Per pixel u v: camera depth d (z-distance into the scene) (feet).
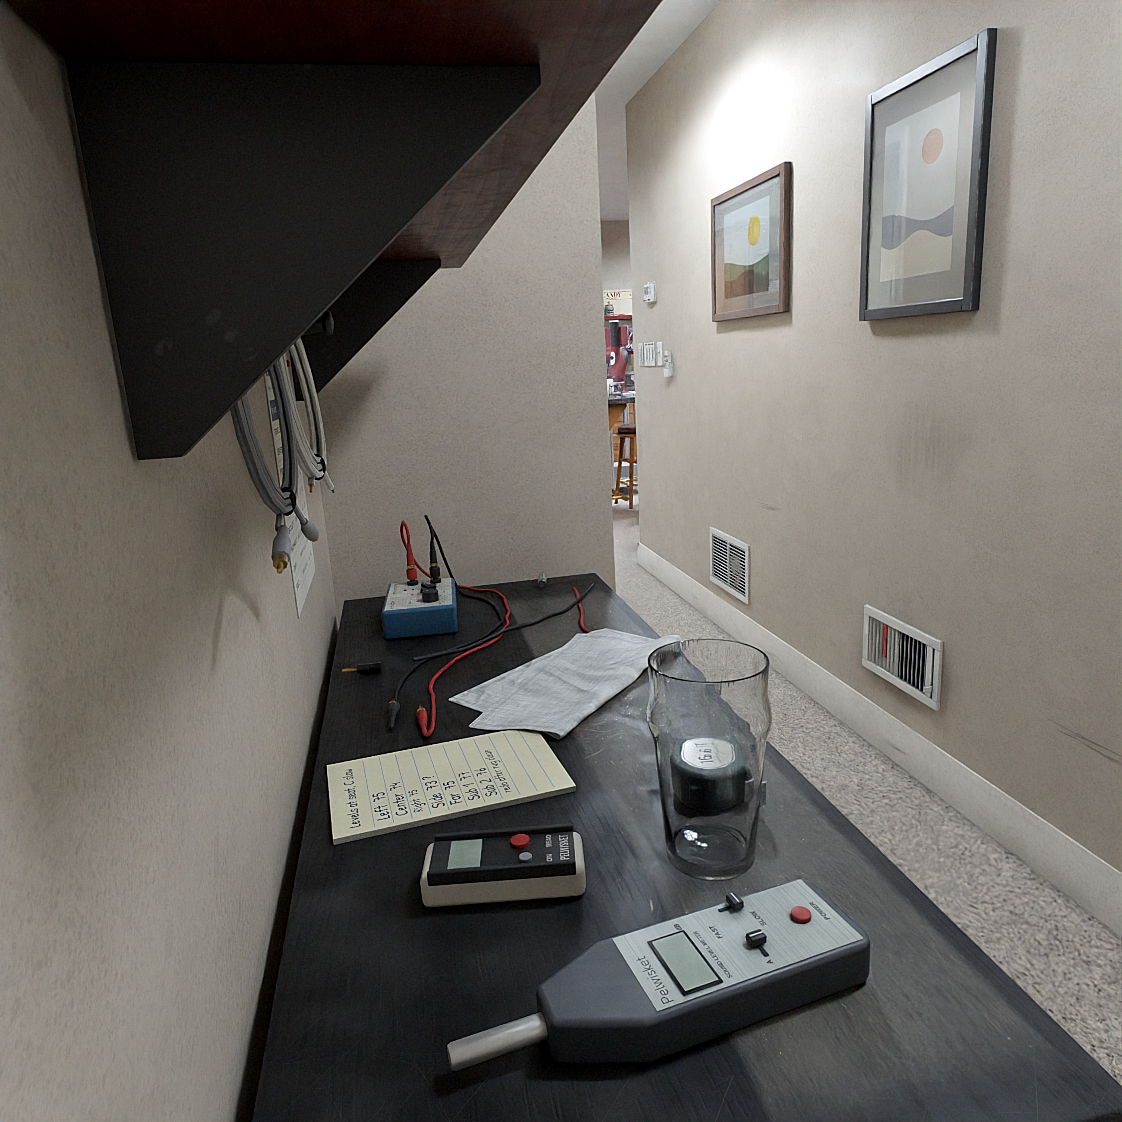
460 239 2.900
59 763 0.886
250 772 1.834
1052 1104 1.253
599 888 1.823
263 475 1.548
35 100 1.014
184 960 1.236
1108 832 5.440
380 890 1.861
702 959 1.460
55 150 1.062
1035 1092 1.274
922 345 6.793
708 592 12.176
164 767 1.238
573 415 4.399
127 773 1.083
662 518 14.029
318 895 1.856
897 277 6.924
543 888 1.775
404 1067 1.387
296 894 1.864
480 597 4.083
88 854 0.935
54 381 0.981
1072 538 5.479
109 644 1.068
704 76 10.467
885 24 6.830
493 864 1.792
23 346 0.906
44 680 0.871
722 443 11.133
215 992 1.380
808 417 8.770
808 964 1.444
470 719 2.726
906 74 6.505
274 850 2.012
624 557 16.144
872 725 8.069
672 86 11.558
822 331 8.310
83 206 1.145
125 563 1.161
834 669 8.786
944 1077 1.309
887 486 7.486
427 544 4.391
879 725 7.945
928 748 7.238
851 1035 1.398
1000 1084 1.291
